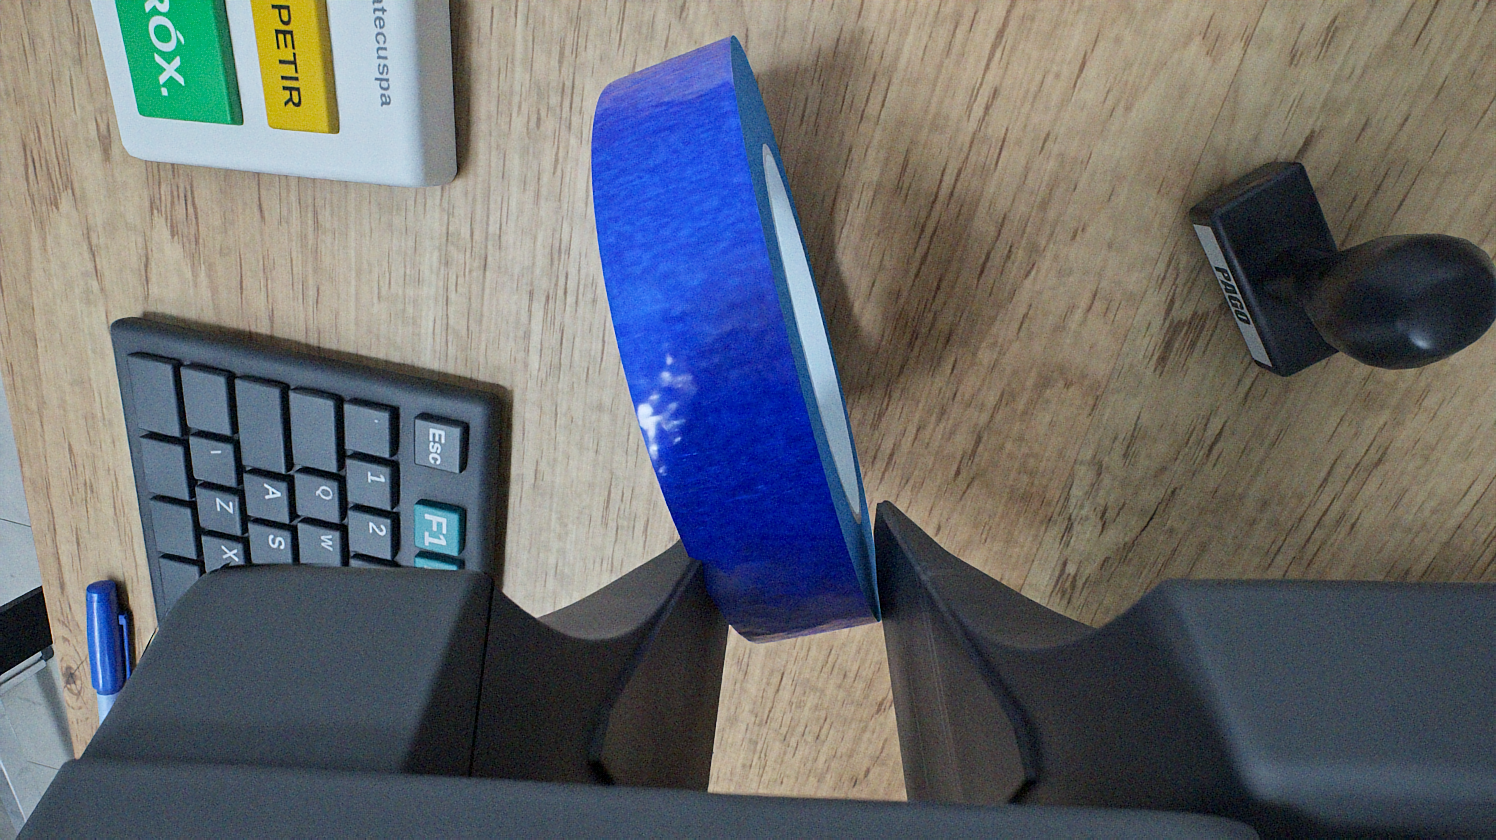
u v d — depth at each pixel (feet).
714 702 0.427
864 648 0.826
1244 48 0.579
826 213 0.667
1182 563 0.740
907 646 0.377
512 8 0.640
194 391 0.759
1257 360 0.639
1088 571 0.757
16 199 0.771
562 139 0.674
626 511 0.804
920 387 0.712
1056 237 0.647
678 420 0.336
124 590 0.949
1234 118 0.597
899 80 0.620
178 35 0.617
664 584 0.326
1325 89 0.582
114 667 0.968
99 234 0.772
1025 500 0.738
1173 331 0.662
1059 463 0.720
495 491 0.793
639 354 0.334
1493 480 0.671
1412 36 0.563
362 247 0.737
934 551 0.365
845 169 0.651
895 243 0.668
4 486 4.115
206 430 0.776
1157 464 0.707
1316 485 0.694
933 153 0.637
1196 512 0.719
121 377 0.782
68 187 0.758
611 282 0.338
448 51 0.649
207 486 0.806
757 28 0.621
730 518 0.351
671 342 0.331
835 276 0.685
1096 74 0.599
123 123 0.676
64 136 0.738
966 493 0.744
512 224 0.709
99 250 0.779
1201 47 0.583
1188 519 0.722
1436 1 0.554
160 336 0.759
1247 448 0.690
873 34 0.611
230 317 0.786
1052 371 0.689
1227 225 0.575
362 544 0.800
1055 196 0.636
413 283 0.744
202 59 0.621
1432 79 0.571
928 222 0.657
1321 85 0.581
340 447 0.767
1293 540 0.716
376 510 0.793
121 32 0.632
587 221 0.698
